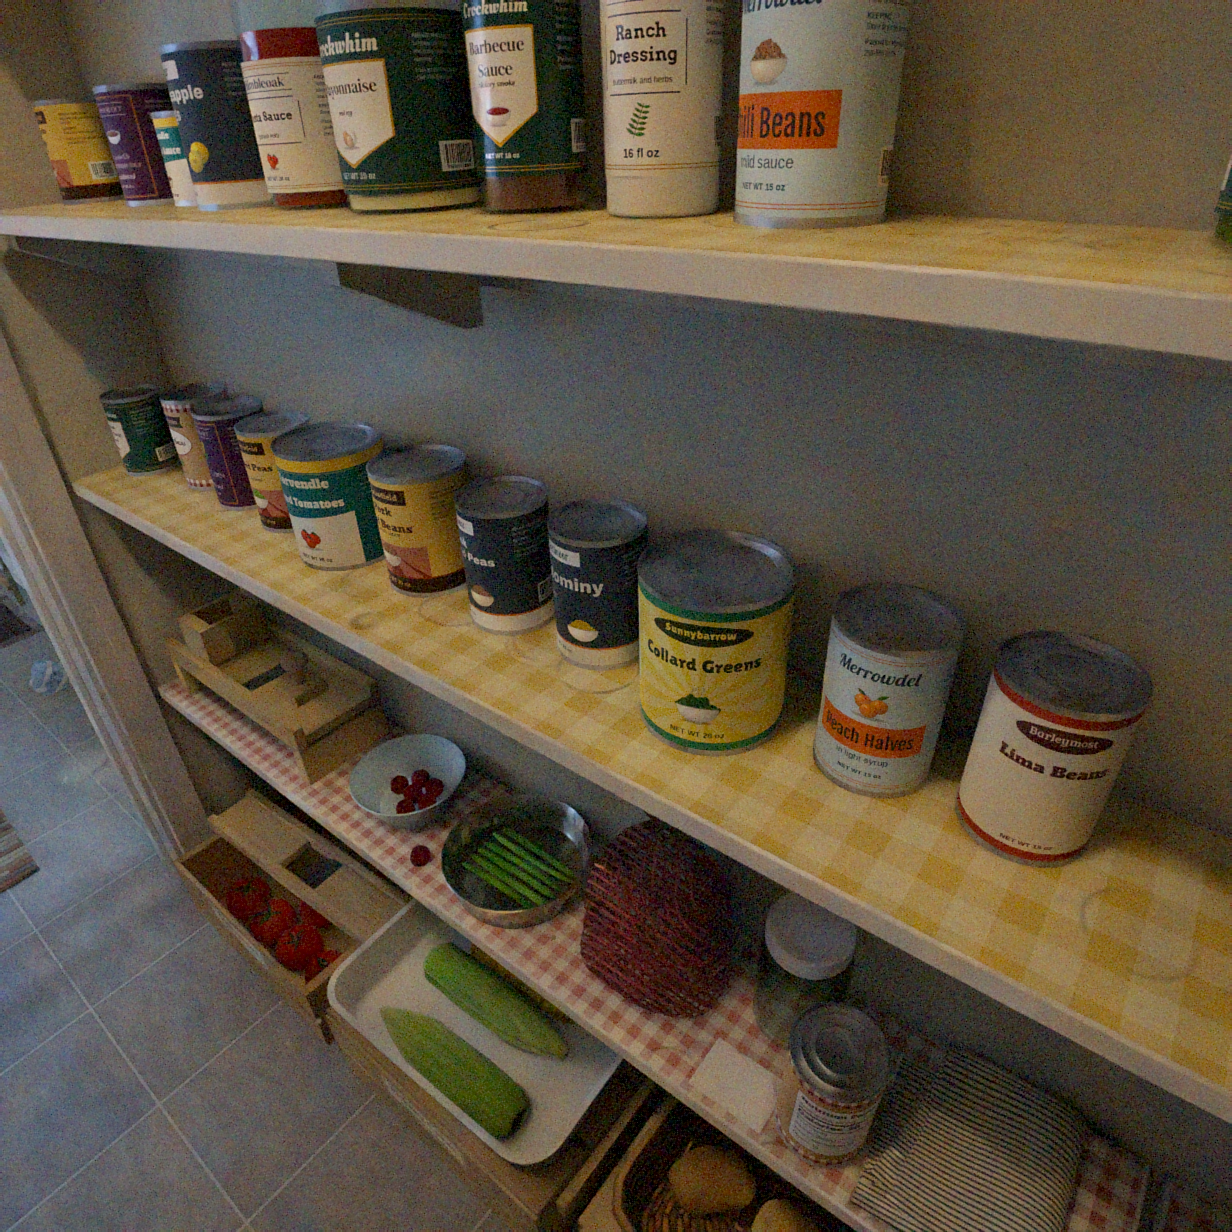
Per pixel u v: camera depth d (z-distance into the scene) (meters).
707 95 0.396
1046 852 0.430
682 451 0.584
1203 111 0.325
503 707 0.576
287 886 1.202
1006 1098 0.605
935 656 0.431
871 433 0.486
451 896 0.842
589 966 0.753
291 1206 0.948
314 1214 0.940
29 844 1.466
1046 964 0.386
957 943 0.399
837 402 0.491
